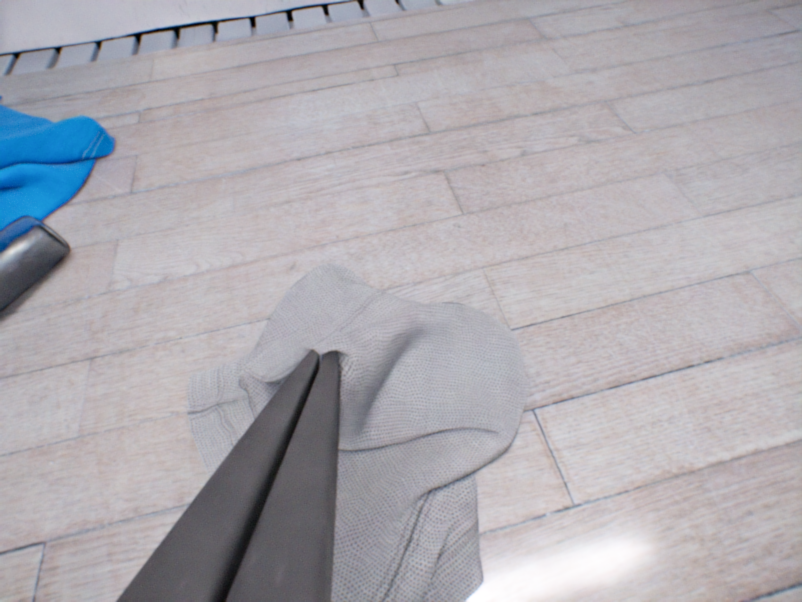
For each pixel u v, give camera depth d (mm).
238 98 468
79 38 558
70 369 290
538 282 314
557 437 251
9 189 393
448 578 209
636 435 250
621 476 238
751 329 285
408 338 242
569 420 256
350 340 198
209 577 88
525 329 293
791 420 250
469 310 262
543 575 213
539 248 332
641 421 254
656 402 260
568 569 214
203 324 306
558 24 531
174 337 301
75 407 274
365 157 402
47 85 501
